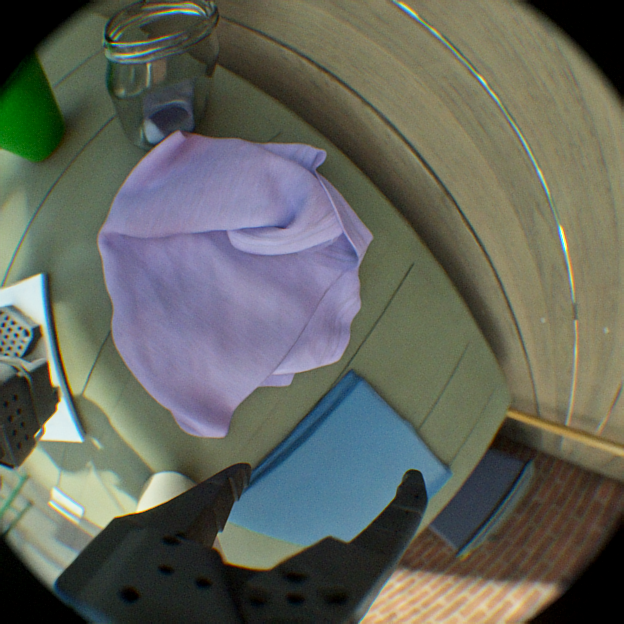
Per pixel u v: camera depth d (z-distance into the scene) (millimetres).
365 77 168
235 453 203
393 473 271
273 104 187
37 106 51
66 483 131
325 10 98
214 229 165
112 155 140
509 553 429
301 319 201
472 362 310
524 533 453
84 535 473
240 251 186
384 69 147
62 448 134
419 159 233
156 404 176
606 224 91
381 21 92
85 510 137
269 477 209
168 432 181
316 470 229
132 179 142
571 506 351
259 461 213
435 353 276
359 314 235
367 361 241
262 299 188
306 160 186
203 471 193
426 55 107
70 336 143
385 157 261
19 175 91
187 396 167
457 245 307
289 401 219
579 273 159
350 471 245
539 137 101
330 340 210
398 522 56
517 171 150
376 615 543
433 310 268
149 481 161
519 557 374
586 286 157
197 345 165
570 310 204
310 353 203
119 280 143
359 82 178
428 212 296
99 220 146
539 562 282
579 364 237
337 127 259
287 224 182
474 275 329
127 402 166
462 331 295
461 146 178
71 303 142
